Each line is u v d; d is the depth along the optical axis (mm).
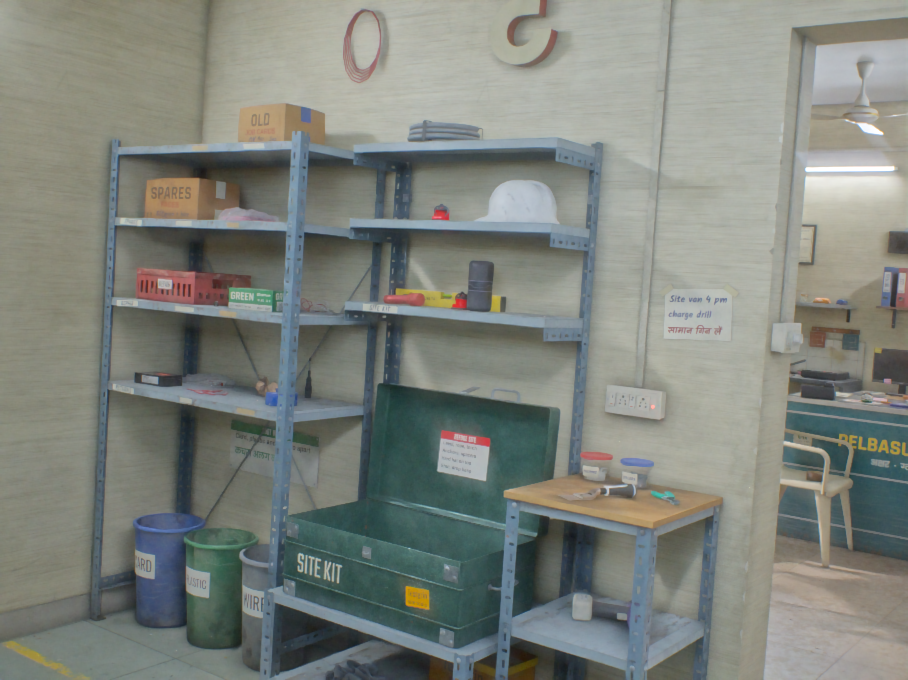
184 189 3865
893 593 5180
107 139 3981
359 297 3831
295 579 3254
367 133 3801
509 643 2882
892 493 5912
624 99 3181
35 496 3864
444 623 2910
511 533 2877
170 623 4029
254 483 4173
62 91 3810
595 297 3246
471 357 3531
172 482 4378
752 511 2957
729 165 2984
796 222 3050
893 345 8101
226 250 4261
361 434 3810
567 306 3306
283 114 3583
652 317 3131
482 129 3396
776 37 2900
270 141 3464
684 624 2990
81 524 4035
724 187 2993
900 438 5884
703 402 3036
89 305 3980
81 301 3950
